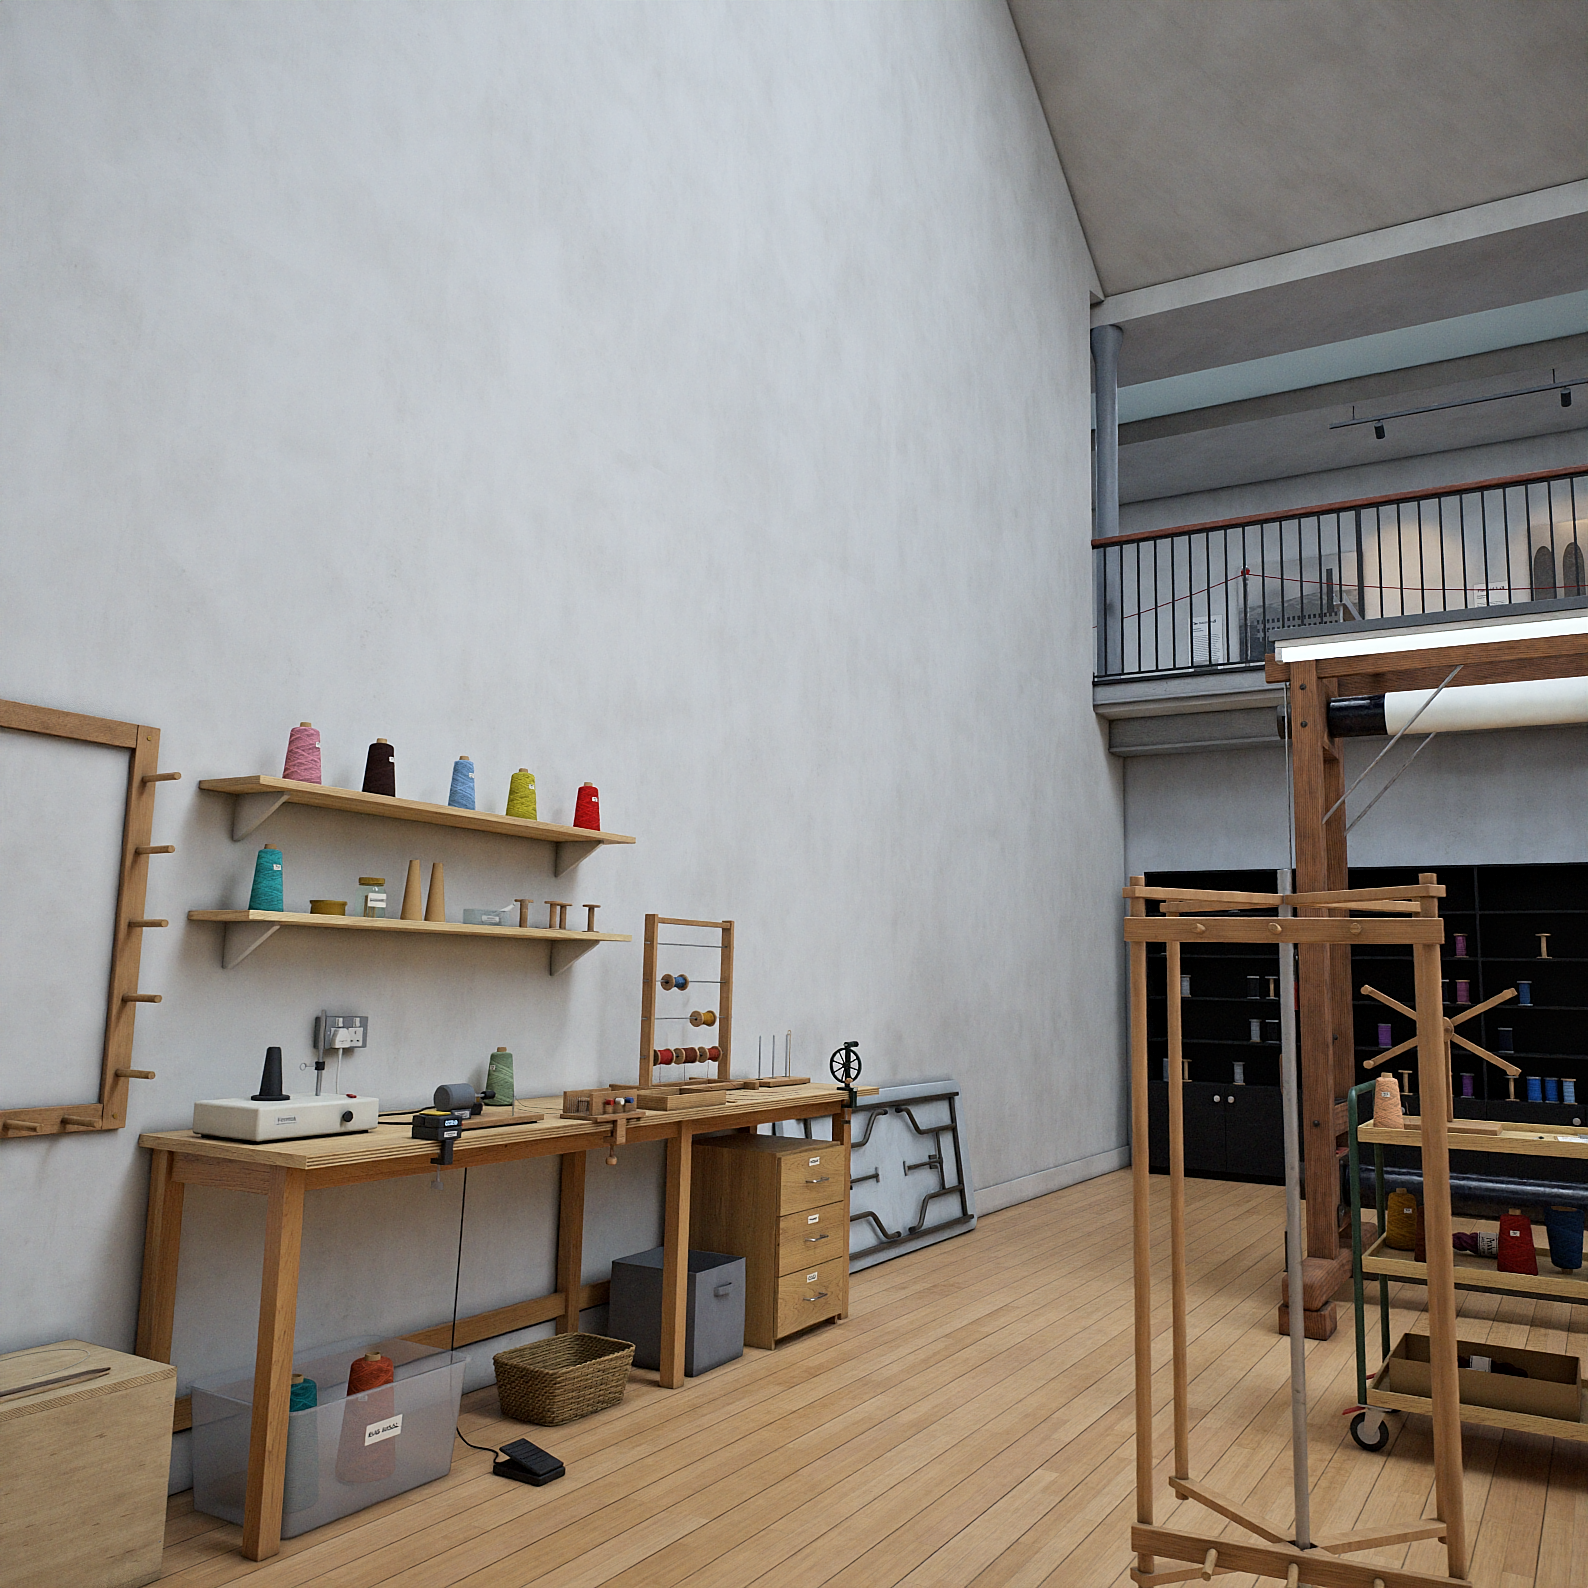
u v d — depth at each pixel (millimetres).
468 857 4220
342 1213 3734
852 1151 6061
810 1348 4666
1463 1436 3895
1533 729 8622
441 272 4253
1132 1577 2368
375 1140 3216
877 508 6795
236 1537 3010
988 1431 3842
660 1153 4983
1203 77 8831
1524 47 8176
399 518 4048
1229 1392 4268
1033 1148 8144
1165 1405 4120
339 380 3879
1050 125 9366
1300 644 5236
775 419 5977
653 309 5226
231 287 3583
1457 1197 5325
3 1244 2951
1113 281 10176
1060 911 8761
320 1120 3227
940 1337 4851
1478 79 8385
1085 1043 9041
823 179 6483
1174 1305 2858
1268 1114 8880
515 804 4207
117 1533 2725
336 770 3797
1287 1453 3717
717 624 5493
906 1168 6442
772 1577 2872
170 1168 3226
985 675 7888
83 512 3196
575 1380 3835
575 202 4848
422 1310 3963
